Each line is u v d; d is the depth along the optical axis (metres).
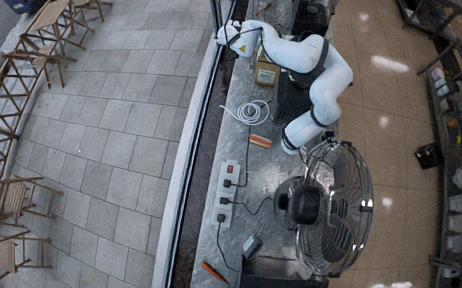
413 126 1.957
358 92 2.103
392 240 1.599
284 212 0.950
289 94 0.849
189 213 1.443
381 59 2.253
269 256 0.907
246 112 1.138
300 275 0.681
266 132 1.100
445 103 1.733
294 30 1.247
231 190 0.981
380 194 1.753
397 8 2.634
